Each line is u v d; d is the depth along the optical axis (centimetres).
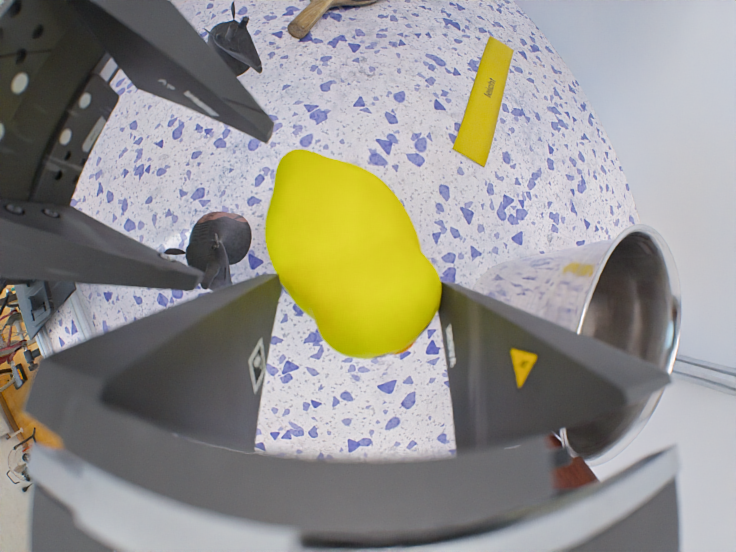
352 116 30.1
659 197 30.3
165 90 7.2
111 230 7.9
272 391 30.3
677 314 14.8
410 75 30.7
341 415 31.4
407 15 30.3
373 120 30.5
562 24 28.0
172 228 28.2
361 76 30.0
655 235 13.6
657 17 11.4
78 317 24.7
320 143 29.9
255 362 8.6
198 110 8.6
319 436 31.2
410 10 30.3
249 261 29.5
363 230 10.5
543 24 31.5
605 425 17.4
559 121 33.8
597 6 19.2
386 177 30.9
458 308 9.8
